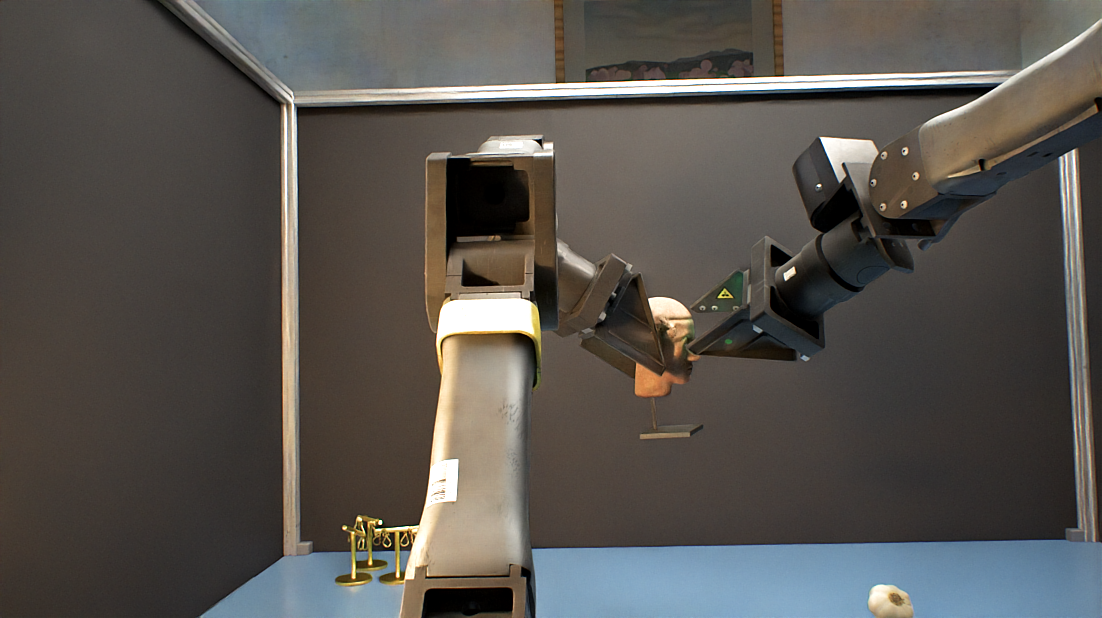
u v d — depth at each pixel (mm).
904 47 1964
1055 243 1278
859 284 691
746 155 1296
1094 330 1236
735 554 1212
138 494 849
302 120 1316
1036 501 1260
